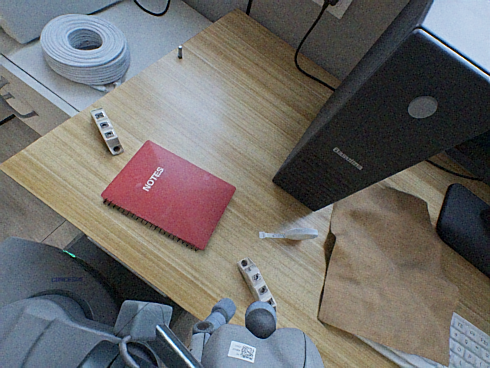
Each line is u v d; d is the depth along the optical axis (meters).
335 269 0.390
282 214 0.418
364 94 0.217
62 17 0.491
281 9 0.568
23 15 0.465
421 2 0.229
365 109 0.227
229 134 0.454
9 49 0.493
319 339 0.354
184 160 0.397
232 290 0.349
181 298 0.329
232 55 0.539
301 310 0.363
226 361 0.128
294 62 0.585
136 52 0.574
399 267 0.408
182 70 0.485
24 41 0.494
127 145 0.394
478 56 0.174
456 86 0.175
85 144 0.377
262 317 0.155
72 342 0.354
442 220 0.492
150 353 0.366
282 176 0.395
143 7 0.628
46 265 0.446
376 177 0.283
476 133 0.191
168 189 0.371
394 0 0.446
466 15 0.198
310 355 0.134
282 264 0.383
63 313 0.368
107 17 0.593
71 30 0.487
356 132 0.251
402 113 0.211
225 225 0.384
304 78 0.571
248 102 0.497
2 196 0.955
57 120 0.582
